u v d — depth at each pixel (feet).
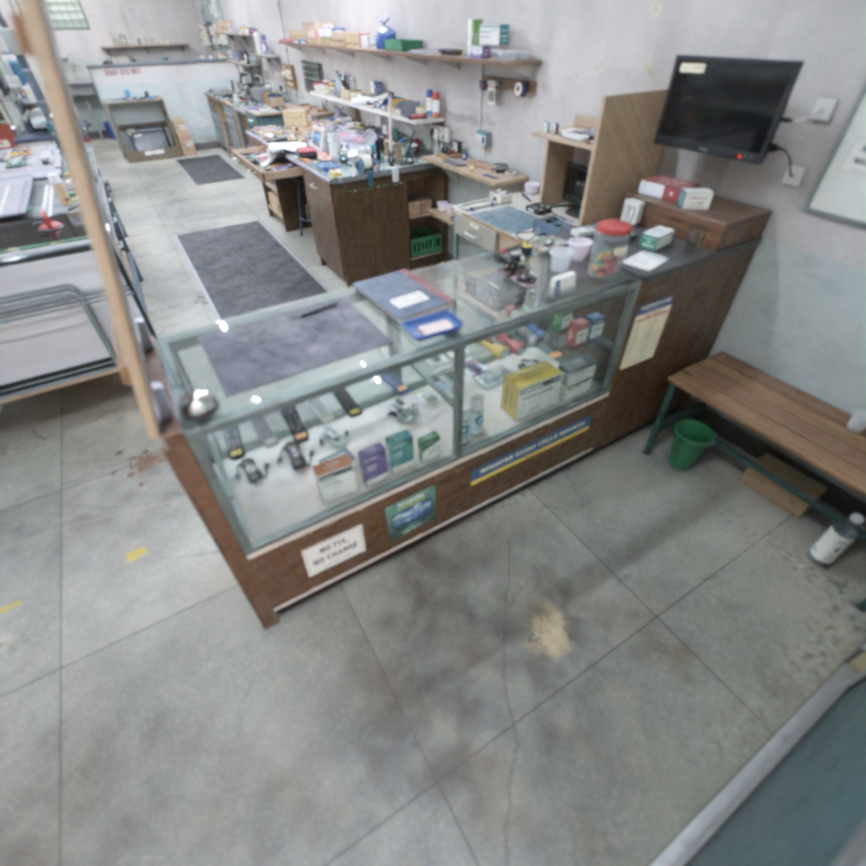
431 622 5.373
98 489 6.971
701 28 5.858
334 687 4.866
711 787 4.196
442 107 10.832
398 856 3.880
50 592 5.722
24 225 7.965
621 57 6.850
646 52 6.525
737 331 6.820
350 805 4.136
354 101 10.665
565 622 5.351
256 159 12.207
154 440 7.768
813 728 4.187
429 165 11.081
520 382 5.669
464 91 9.999
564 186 8.118
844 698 4.267
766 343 6.532
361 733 4.550
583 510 6.552
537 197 8.879
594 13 6.962
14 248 7.135
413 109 11.253
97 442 7.750
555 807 4.106
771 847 2.527
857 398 5.834
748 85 5.079
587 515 6.486
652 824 4.011
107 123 26.994
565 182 8.065
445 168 10.952
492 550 6.083
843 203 5.245
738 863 2.716
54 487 7.013
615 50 6.889
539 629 5.294
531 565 5.910
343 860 3.867
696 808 4.087
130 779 4.300
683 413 7.332
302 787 4.237
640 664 4.995
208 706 4.748
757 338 6.613
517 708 4.695
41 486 7.032
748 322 6.641
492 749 4.436
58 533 6.381
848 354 5.751
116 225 11.539
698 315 6.406
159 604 5.584
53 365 7.561
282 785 4.250
